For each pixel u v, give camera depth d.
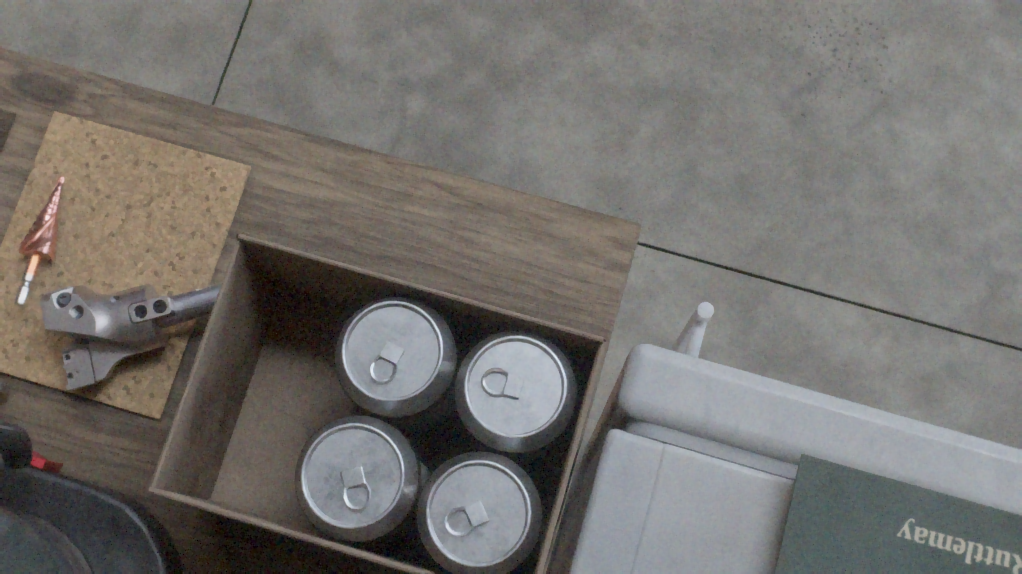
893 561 0.794
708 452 0.860
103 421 0.798
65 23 1.844
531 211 0.825
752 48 1.811
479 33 1.826
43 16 1.848
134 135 0.840
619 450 0.846
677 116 1.789
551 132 1.787
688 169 1.769
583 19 1.828
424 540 0.665
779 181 1.762
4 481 0.749
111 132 0.841
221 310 0.695
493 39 1.823
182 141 0.842
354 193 0.831
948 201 1.750
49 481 0.748
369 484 0.663
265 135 0.842
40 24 1.845
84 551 0.738
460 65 1.815
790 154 1.771
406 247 0.821
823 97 1.791
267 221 0.828
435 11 1.836
